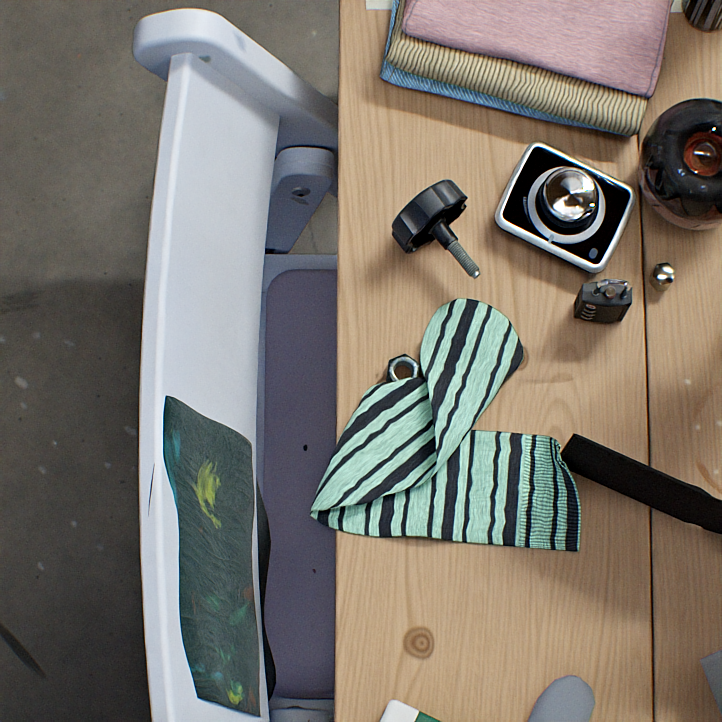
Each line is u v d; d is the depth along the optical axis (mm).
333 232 1916
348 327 1137
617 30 1148
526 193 1137
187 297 1143
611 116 1139
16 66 1949
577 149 1163
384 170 1158
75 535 1849
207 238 1168
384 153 1160
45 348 1887
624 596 1107
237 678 1137
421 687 1094
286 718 1221
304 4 1968
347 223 1150
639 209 1156
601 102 1140
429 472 1109
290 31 1961
